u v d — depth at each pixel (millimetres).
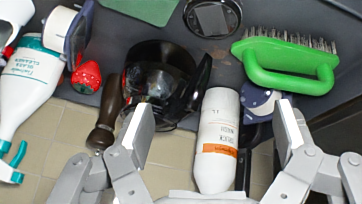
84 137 733
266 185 824
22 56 408
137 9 311
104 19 383
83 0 350
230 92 507
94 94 593
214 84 512
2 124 367
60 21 330
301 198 81
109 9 361
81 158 116
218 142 458
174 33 390
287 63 354
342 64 384
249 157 547
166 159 773
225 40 386
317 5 292
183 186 752
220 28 324
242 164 540
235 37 376
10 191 617
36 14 390
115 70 523
